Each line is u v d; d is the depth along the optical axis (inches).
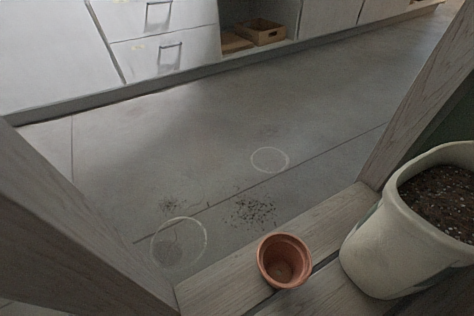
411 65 60.95
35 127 48.33
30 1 37.18
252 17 81.91
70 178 36.97
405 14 88.21
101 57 46.10
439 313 16.71
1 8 36.31
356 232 16.08
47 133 46.55
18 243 6.10
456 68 15.02
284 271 18.89
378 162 22.87
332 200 24.04
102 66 47.17
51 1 38.18
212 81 60.26
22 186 5.77
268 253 18.35
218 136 42.98
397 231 12.34
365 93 51.86
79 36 42.45
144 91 57.27
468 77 15.00
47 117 50.55
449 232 12.01
